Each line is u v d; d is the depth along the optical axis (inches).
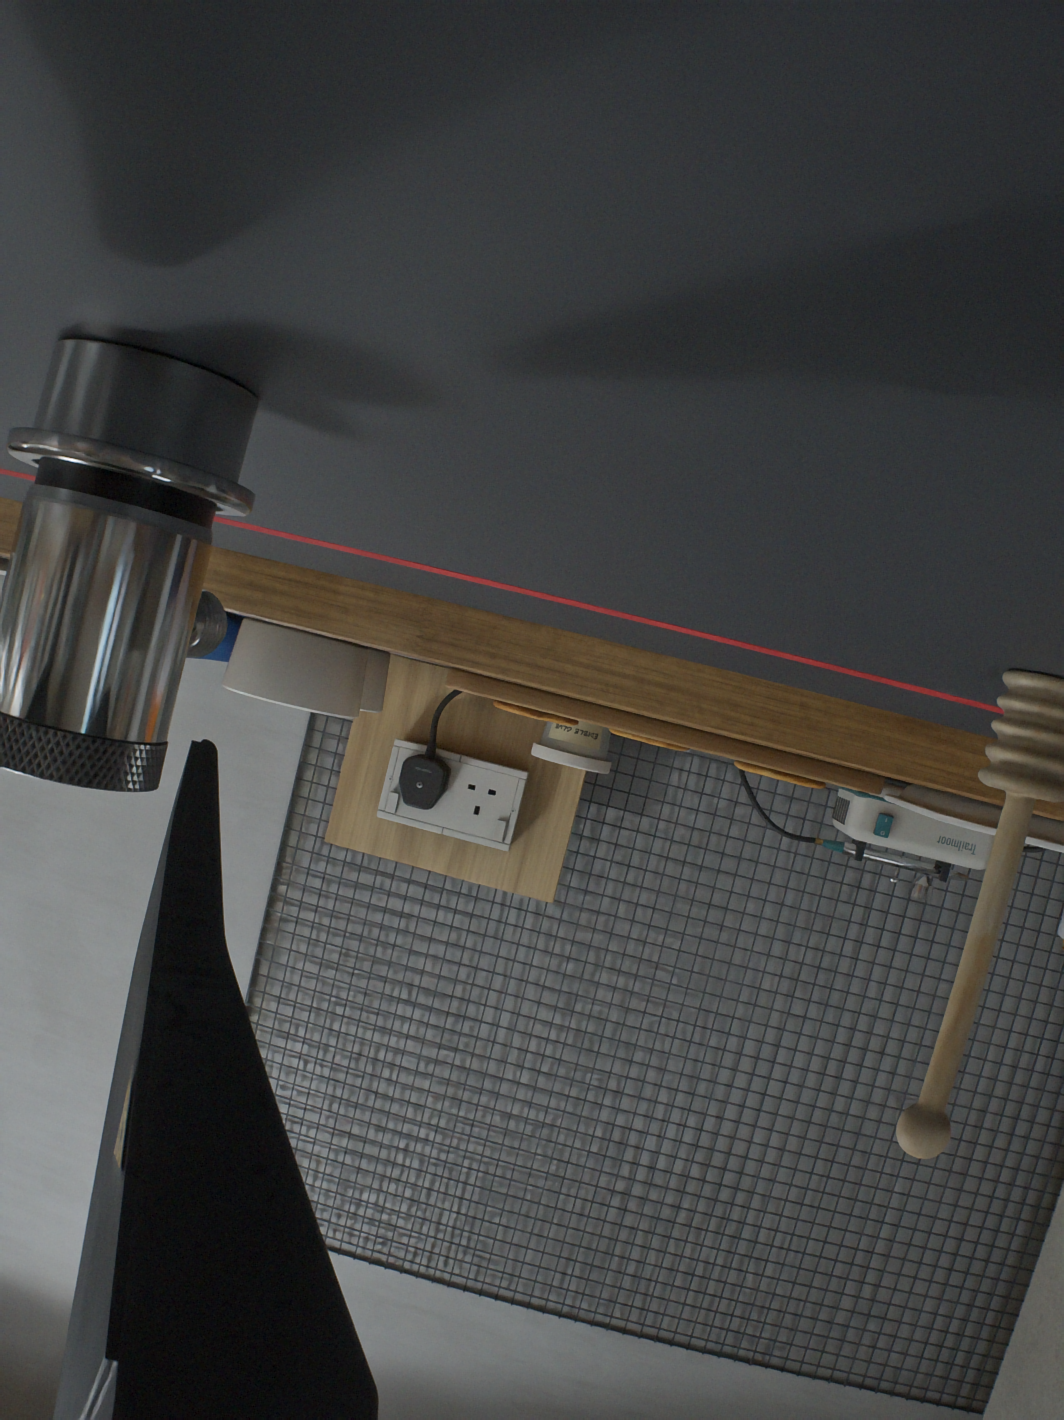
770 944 50.68
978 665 10.04
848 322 2.98
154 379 5.44
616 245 2.87
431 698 48.84
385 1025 52.79
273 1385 3.25
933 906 50.00
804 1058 51.13
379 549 13.91
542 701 26.30
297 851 53.06
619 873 51.84
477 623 24.82
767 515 5.91
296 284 3.85
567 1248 52.06
